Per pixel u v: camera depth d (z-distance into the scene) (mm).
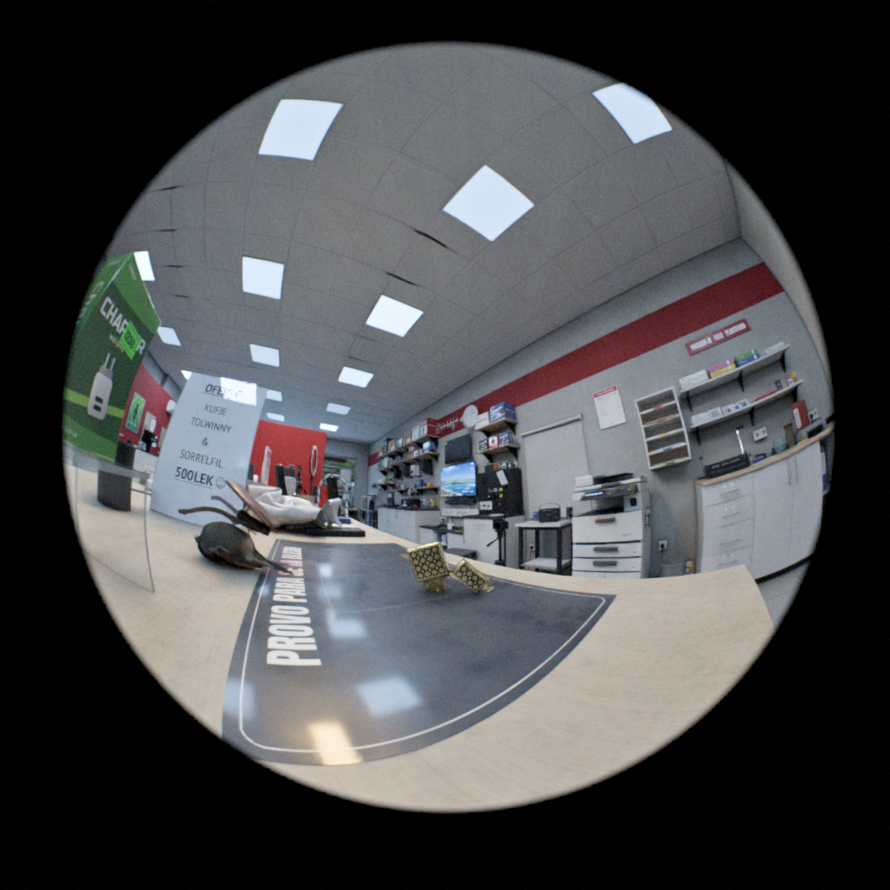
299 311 2385
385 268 1998
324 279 2002
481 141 751
